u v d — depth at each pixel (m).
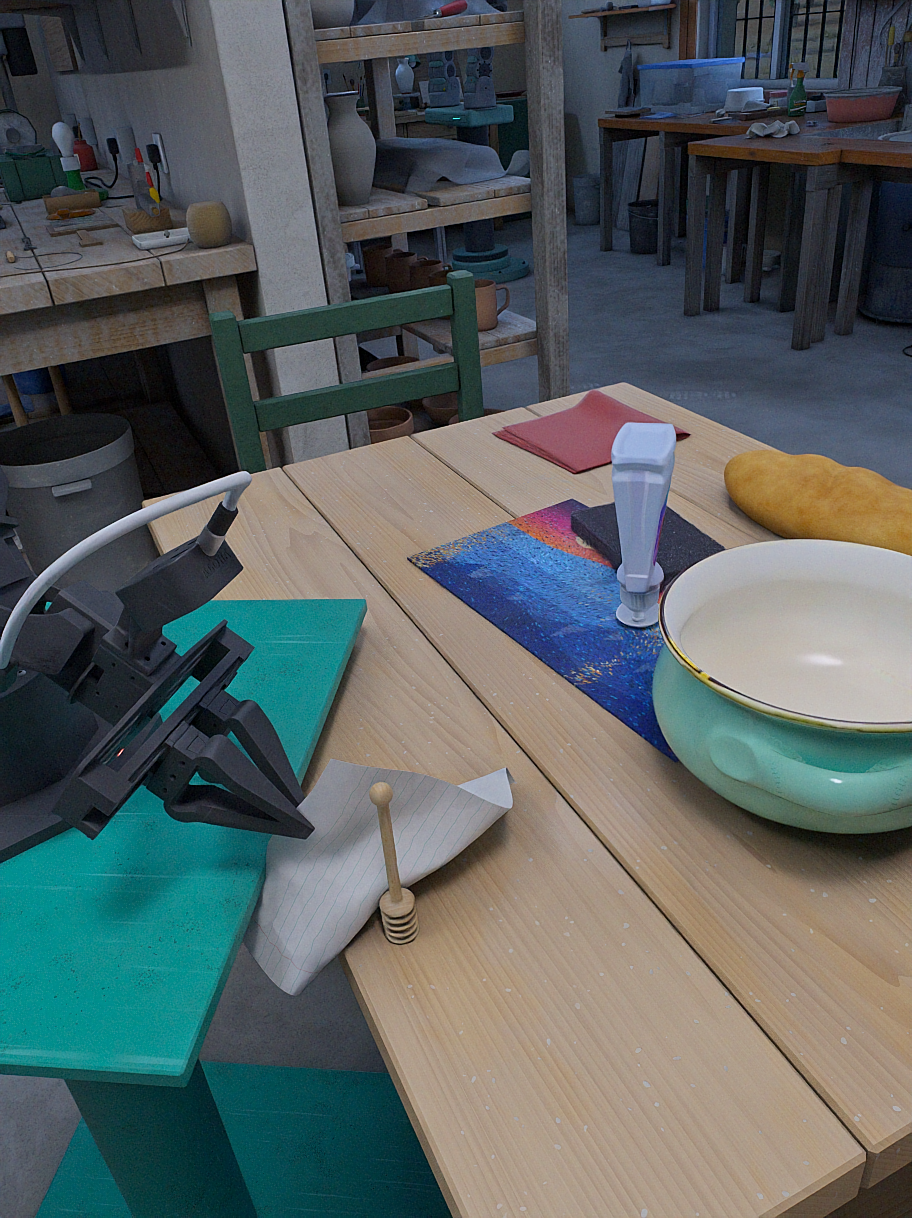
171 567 0.436
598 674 0.736
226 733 0.529
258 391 2.024
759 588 0.674
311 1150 1.179
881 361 3.564
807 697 0.668
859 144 3.468
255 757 0.516
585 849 0.584
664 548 0.865
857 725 0.494
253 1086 1.258
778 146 3.616
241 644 0.564
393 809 0.538
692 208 4.085
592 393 1.238
